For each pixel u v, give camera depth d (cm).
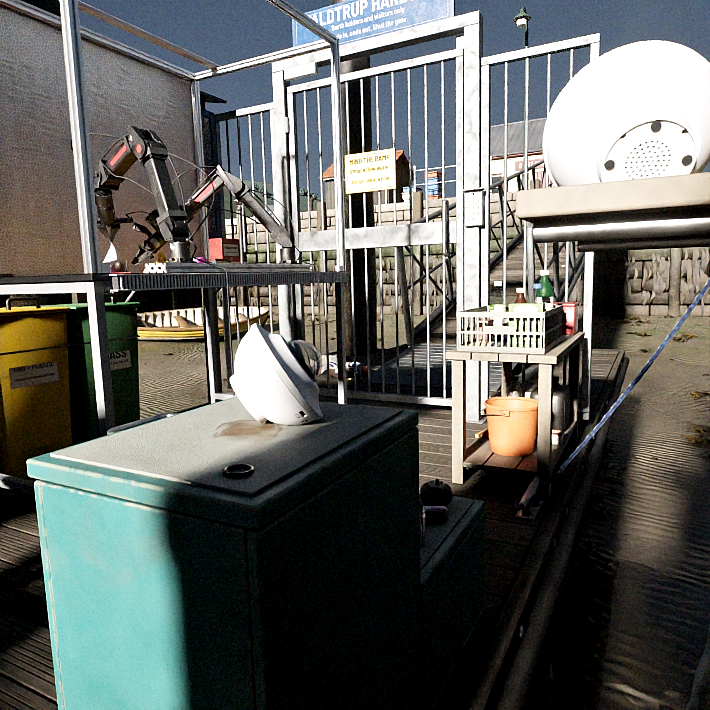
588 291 277.5
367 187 325.6
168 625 61.5
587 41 263.6
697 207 38.3
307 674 62.7
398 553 84.5
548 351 207.4
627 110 50.5
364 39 313.2
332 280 243.4
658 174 52.9
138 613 63.6
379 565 78.6
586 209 40.1
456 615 112.1
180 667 61.4
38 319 225.8
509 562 159.2
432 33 295.0
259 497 55.7
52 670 119.9
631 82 50.4
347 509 69.6
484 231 297.7
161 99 269.0
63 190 226.9
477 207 292.9
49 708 109.1
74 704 72.2
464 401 216.9
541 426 202.1
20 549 175.7
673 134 50.1
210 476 61.0
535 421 222.0
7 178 206.9
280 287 364.0
